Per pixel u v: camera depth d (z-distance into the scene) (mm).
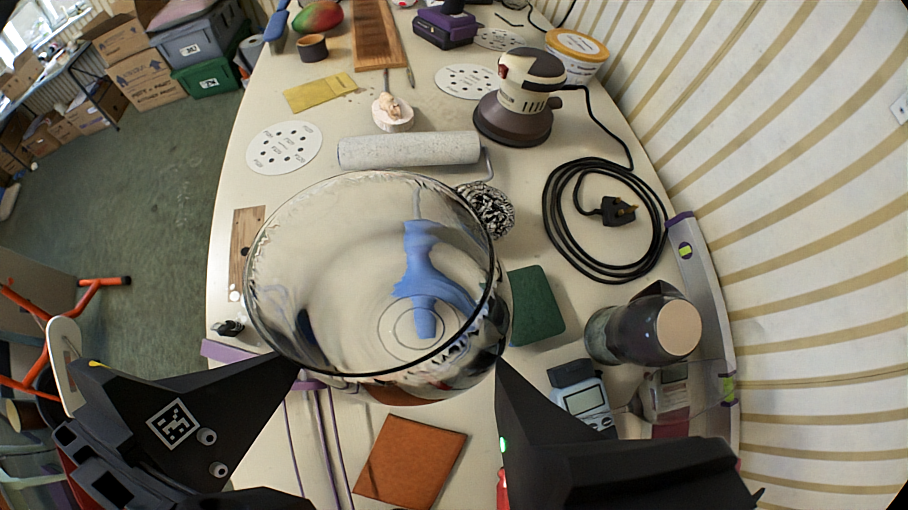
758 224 311
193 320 1089
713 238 403
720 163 362
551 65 350
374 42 552
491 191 371
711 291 345
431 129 480
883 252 111
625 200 449
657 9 355
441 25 512
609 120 516
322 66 539
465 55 564
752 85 256
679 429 296
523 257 407
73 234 1185
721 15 242
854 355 136
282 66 541
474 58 561
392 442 308
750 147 298
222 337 349
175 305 1105
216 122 1479
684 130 419
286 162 446
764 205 296
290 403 325
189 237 1222
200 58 1263
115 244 1184
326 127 475
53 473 497
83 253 1150
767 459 217
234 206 417
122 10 908
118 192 1297
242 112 488
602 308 381
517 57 357
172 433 58
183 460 58
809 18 107
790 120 217
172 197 1294
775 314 282
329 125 477
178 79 1338
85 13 787
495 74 539
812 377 196
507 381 86
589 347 359
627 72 509
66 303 982
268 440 304
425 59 553
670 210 449
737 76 275
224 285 374
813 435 155
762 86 240
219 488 66
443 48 558
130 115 1532
